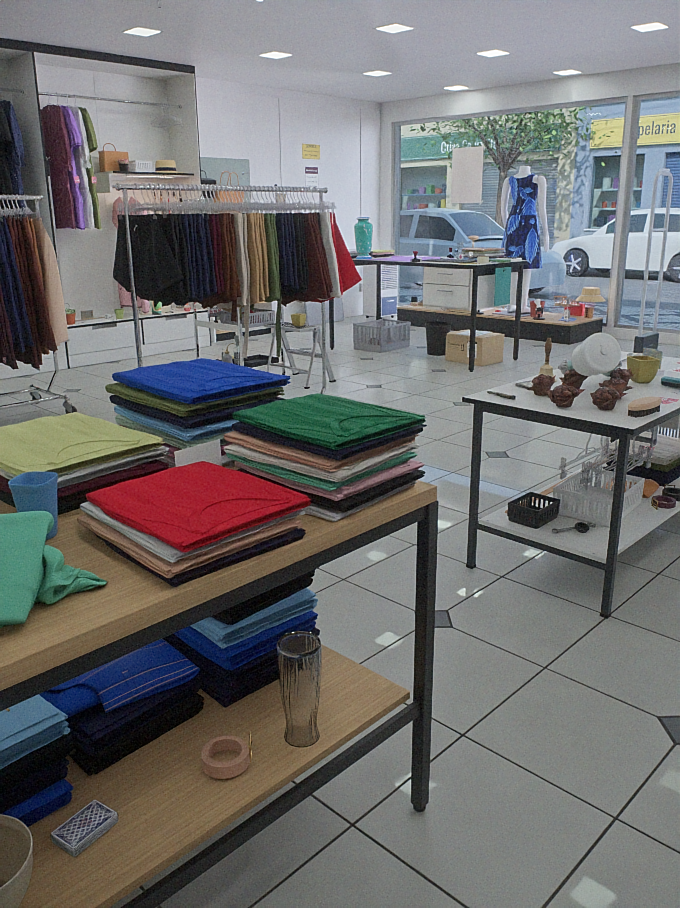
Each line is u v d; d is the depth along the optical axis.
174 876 1.133
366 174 9.167
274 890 1.436
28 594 0.941
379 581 2.653
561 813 1.614
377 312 7.553
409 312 8.625
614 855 1.504
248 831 1.230
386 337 7.003
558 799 1.653
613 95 7.162
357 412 1.378
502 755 1.793
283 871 1.479
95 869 1.124
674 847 1.520
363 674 1.603
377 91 8.246
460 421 4.673
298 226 3.792
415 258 6.275
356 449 1.236
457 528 3.091
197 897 1.422
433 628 1.497
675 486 2.960
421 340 7.653
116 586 1.038
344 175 8.909
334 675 1.601
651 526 2.587
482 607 2.470
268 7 4.837
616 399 2.335
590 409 2.377
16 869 1.084
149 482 1.237
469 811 1.624
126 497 1.177
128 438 1.407
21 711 1.216
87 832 1.173
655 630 2.318
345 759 1.386
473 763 1.767
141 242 3.385
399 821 1.599
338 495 1.232
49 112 6.072
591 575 2.677
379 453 1.304
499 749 1.812
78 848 1.149
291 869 1.483
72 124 6.008
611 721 1.906
